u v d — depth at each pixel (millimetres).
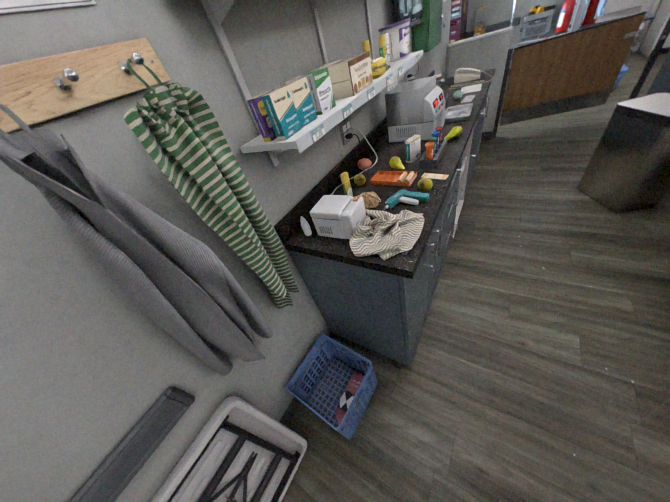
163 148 506
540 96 2638
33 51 393
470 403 1130
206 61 620
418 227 818
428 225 818
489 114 2839
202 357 681
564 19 3415
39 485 496
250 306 745
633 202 1614
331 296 1115
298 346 1230
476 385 1175
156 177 575
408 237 799
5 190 396
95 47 440
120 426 606
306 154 1013
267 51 765
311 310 1272
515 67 2502
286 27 809
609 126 1615
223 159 606
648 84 2936
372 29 1269
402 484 994
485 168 2555
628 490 825
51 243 451
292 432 1087
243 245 697
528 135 2818
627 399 991
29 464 478
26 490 480
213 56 632
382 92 1504
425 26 1664
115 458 592
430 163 1089
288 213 973
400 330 996
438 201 901
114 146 501
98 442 572
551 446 955
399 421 1155
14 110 379
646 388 998
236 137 731
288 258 1038
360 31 1180
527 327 1303
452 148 1188
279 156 889
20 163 320
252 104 613
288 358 1175
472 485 938
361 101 833
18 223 414
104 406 570
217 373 832
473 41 2486
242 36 687
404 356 1168
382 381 1306
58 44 414
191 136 521
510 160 2536
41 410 479
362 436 1151
